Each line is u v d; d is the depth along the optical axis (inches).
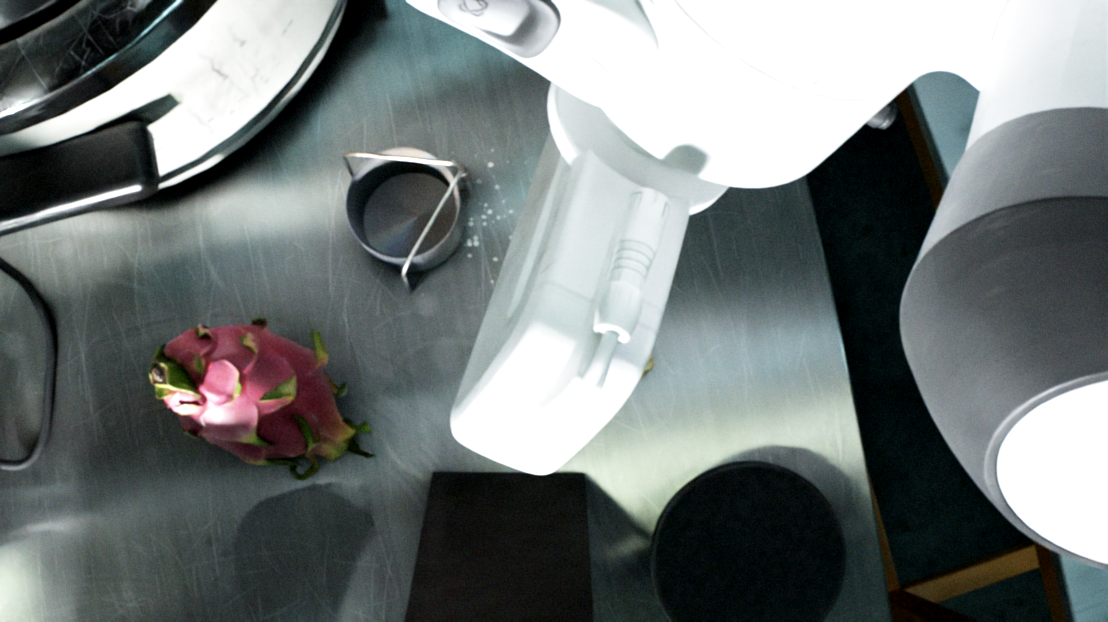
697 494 23.39
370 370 26.87
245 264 27.21
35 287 27.88
